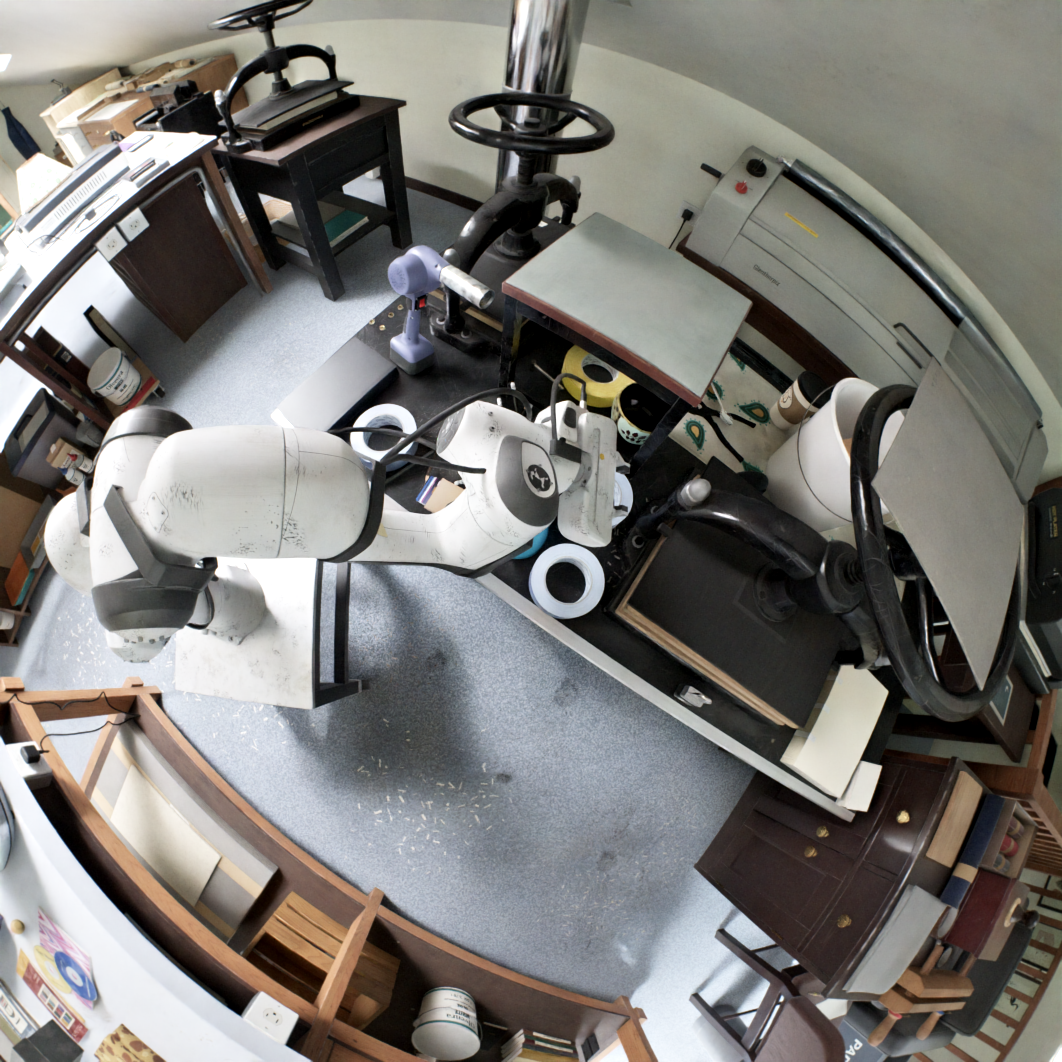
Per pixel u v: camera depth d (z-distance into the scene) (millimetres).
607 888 1072
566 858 1092
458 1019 659
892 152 478
